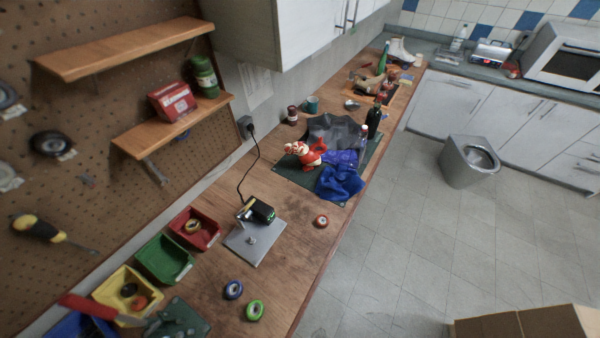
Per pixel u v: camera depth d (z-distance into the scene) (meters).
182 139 0.723
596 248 1.789
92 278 0.709
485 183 2.208
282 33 0.569
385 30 2.530
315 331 1.372
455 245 1.770
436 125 2.419
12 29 0.378
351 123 1.298
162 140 0.582
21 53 0.396
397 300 1.499
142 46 0.461
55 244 0.562
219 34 0.673
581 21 1.764
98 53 0.432
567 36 1.563
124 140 0.576
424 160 2.398
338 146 1.197
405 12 2.330
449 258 1.699
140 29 0.527
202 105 0.692
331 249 0.837
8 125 0.417
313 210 0.947
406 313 1.450
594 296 1.552
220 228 0.839
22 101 0.420
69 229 0.575
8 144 0.426
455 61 1.978
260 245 0.827
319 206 0.961
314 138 1.153
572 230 1.890
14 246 0.494
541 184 2.222
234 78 0.888
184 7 0.600
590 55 1.545
